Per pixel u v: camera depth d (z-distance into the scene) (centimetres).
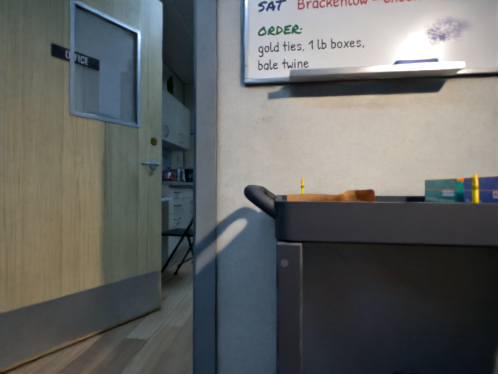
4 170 140.6
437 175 93.3
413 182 94.2
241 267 101.2
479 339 91.4
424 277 93.6
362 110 96.4
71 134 165.1
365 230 50.3
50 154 156.5
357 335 96.1
